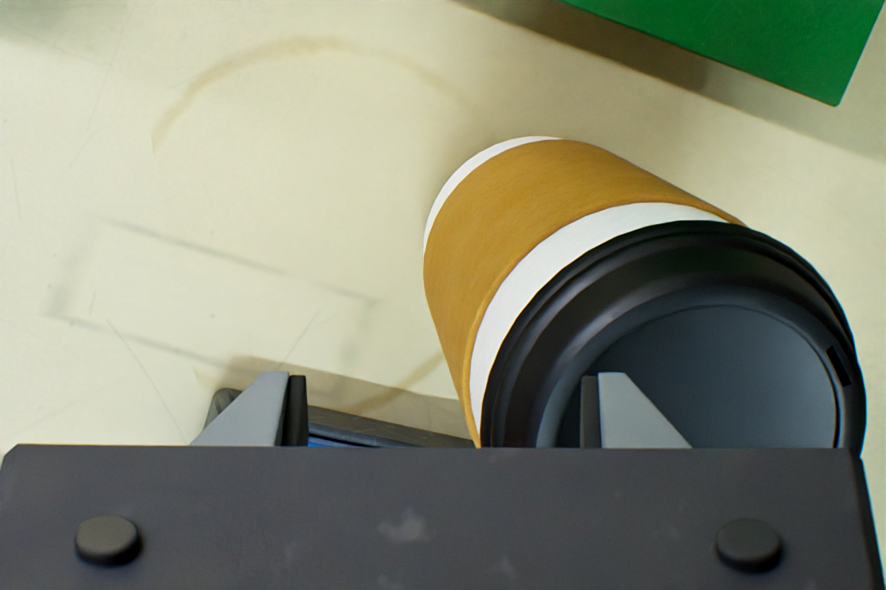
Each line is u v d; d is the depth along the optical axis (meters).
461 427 0.491
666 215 0.391
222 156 0.464
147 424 0.479
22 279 0.465
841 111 0.484
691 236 0.378
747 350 0.377
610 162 0.433
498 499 0.221
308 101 0.463
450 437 0.489
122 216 0.464
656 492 0.220
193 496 0.223
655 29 0.443
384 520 0.219
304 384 0.282
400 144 0.469
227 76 0.459
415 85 0.466
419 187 0.473
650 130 0.478
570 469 0.224
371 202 0.472
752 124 0.481
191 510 0.222
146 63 0.455
